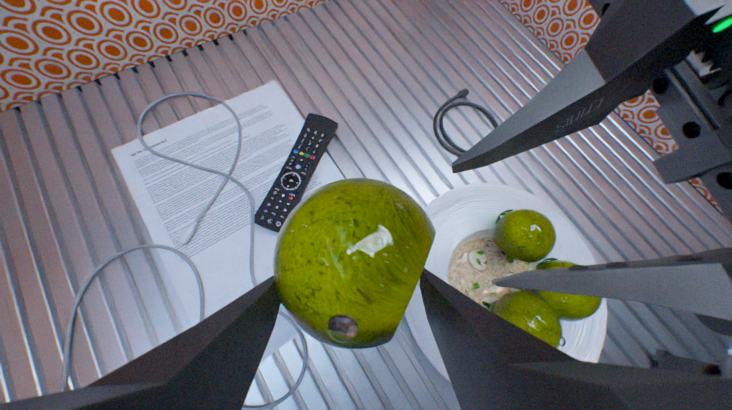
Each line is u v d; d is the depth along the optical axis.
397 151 0.443
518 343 0.061
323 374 0.326
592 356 0.320
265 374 0.321
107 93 0.427
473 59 0.532
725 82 0.085
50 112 0.407
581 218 0.434
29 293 0.325
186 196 0.383
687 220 0.453
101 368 0.310
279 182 0.381
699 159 0.079
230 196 0.390
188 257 0.356
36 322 0.316
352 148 0.437
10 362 0.301
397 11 0.557
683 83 0.085
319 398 0.318
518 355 0.057
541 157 0.467
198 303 0.339
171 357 0.057
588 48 0.086
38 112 0.406
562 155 0.473
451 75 0.512
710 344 0.385
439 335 0.090
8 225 0.348
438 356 0.306
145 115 0.421
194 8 0.429
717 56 0.077
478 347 0.066
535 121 0.091
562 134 0.116
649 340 0.379
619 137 0.500
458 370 0.078
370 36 0.526
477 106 0.484
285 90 0.474
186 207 0.378
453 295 0.084
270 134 0.430
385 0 0.565
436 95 0.492
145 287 0.339
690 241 0.440
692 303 0.067
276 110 0.447
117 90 0.431
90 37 0.387
